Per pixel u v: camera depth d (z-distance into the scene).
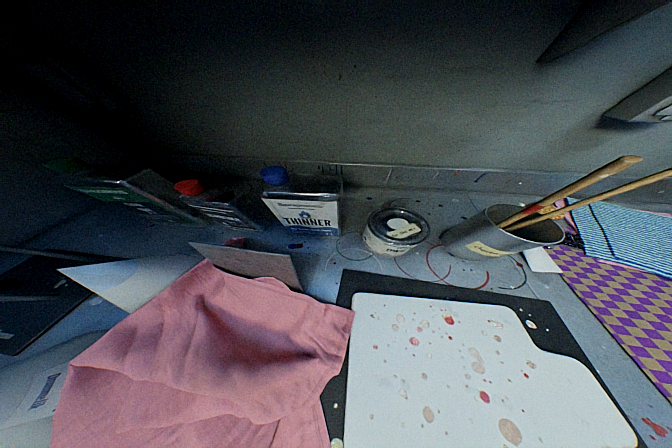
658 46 0.181
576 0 0.161
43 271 0.255
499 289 0.233
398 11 0.180
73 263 0.265
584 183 0.107
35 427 0.132
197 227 0.327
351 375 0.162
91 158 0.363
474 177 0.360
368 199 0.387
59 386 0.145
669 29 0.170
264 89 0.268
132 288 0.182
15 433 0.126
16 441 0.126
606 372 0.170
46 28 0.229
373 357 0.172
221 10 0.195
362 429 0.138
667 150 0.281
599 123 0.256
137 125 0.367
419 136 0.311
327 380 0.164
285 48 0.219
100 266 0.167
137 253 0.283
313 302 0.205
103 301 0.226
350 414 0.144
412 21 0.185
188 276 0.219
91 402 0.143
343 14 0.186
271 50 0.222
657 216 0.318
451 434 0.136
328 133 0.328
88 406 0.141
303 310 0.204
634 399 0.157
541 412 0.144
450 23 0.183
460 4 0.171
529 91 0.230
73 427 0.132
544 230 0.203
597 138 0.276
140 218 0.348
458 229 0.253
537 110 0.250
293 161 0.381
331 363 0.166
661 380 0.164
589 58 0.195
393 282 0.238
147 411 0.138
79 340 0.181
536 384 0.157
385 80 0.238
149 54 0.243
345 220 0.338
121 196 0.229
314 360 0.169
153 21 0.210
